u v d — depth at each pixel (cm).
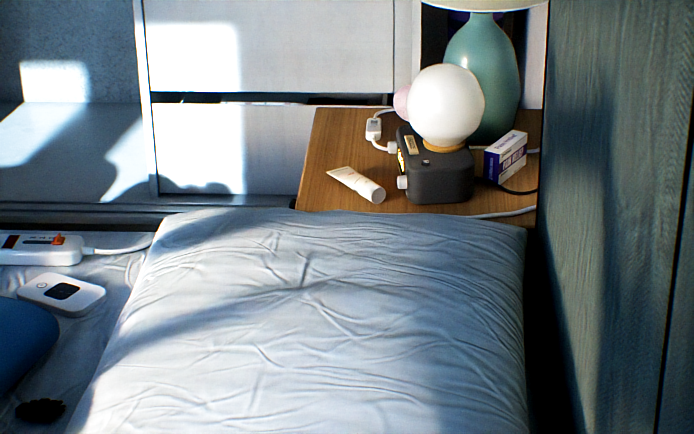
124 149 310.4
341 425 108.7
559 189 136.2
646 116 86.8
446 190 180.1
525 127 206.5
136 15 267.0
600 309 105.2
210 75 272.8
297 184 283.3
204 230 144.5
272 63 270.8
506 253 143.5
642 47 89.0
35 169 300.5
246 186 284.2
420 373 116.0
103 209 281.2
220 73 272.5
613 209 99.0
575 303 122.2
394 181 188.8
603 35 105.5
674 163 78.7
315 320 121.2
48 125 324.4
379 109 214.0
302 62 270.3
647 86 86.7
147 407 112.3
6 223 283.5
